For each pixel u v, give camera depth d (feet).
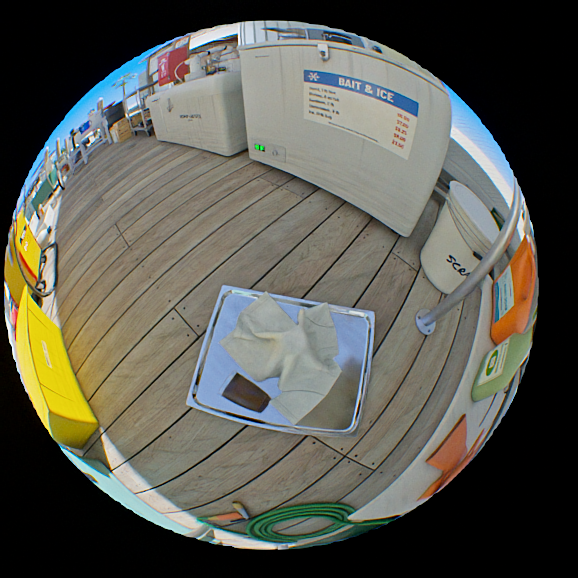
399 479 0.507
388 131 1.539
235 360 1.977
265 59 1.416
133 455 1.356
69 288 2.472
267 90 1.989
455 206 1.468
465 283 1.293
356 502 1.027
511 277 0.627
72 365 1.827
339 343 2.024
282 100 2.039
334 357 1.950
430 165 1.460
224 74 2.024
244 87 2.102
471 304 2.093
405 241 2.635
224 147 3.519
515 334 0.396
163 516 0.603
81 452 0.928
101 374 1.835
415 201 1.955
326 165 2.545
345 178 2.497
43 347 1.190
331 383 1.832
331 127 2.005
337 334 2.070
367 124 1.651
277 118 2.370
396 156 1.724
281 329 2.104
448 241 1.755
